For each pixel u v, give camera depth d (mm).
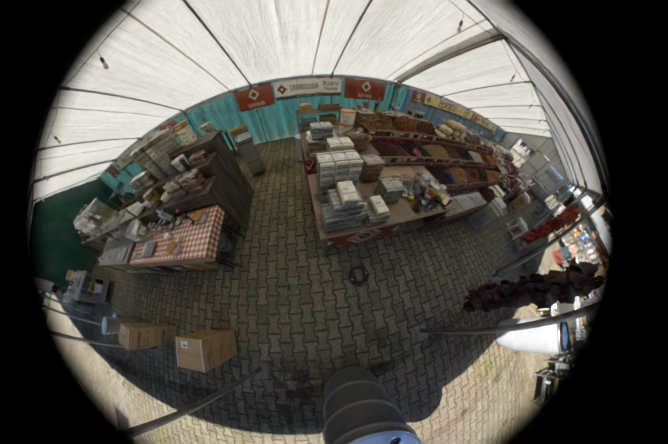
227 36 661
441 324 1040
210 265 1389
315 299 1358
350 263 1573
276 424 514
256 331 1145
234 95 2103
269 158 2911
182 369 706
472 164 1580
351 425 284
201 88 1460
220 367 848
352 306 1299
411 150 1427
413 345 975
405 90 2479
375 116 1372
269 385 804
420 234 1737
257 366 915
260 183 2422
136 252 872
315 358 1001
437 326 1038
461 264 1410
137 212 929
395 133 1445
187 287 1350
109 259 722
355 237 1229
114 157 1467
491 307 349
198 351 616
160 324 885
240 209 1748
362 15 588
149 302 1108
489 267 1289
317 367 945
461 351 777
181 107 1717
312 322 1222
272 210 2049
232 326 1150
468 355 714
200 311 1197
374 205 909
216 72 1251
